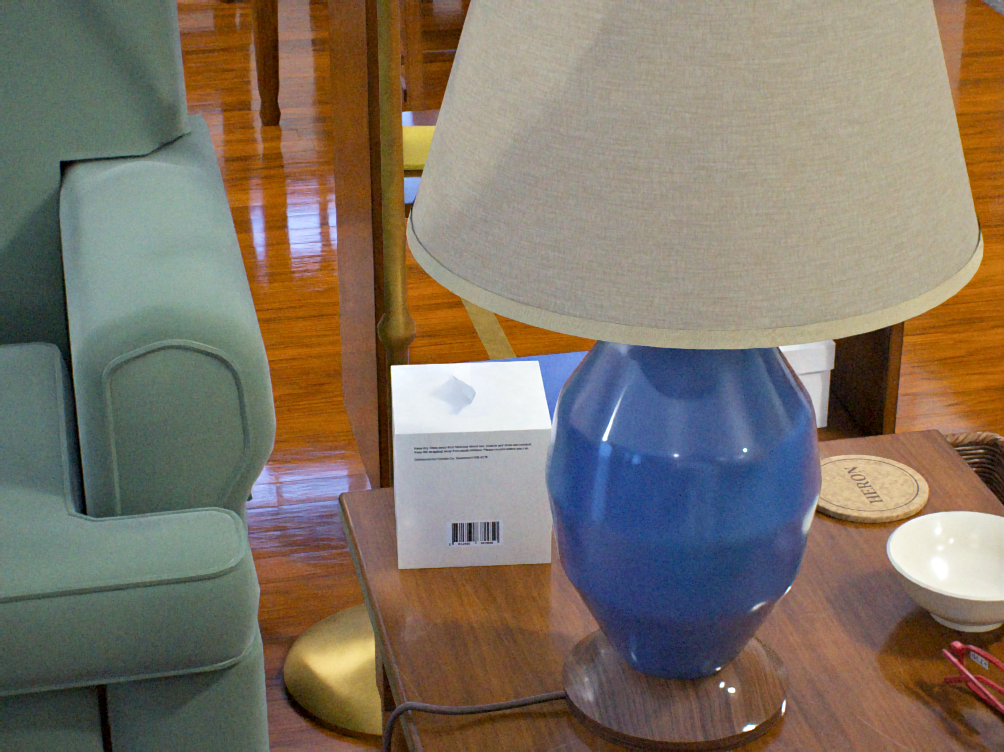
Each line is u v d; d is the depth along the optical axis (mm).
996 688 1400
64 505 2017
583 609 1535
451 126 1226
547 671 1465
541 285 1167
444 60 4066
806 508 1326
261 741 2037
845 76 1136
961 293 3504
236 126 4232
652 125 1128
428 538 1574
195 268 2048
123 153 2335
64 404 2206
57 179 2322
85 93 2330
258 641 2017
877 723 1410
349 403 2865
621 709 1389
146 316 1961
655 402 1286
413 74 3823
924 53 1182
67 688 1959
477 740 1394
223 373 1983
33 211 2320
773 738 1395
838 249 1149
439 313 3438
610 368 1308
